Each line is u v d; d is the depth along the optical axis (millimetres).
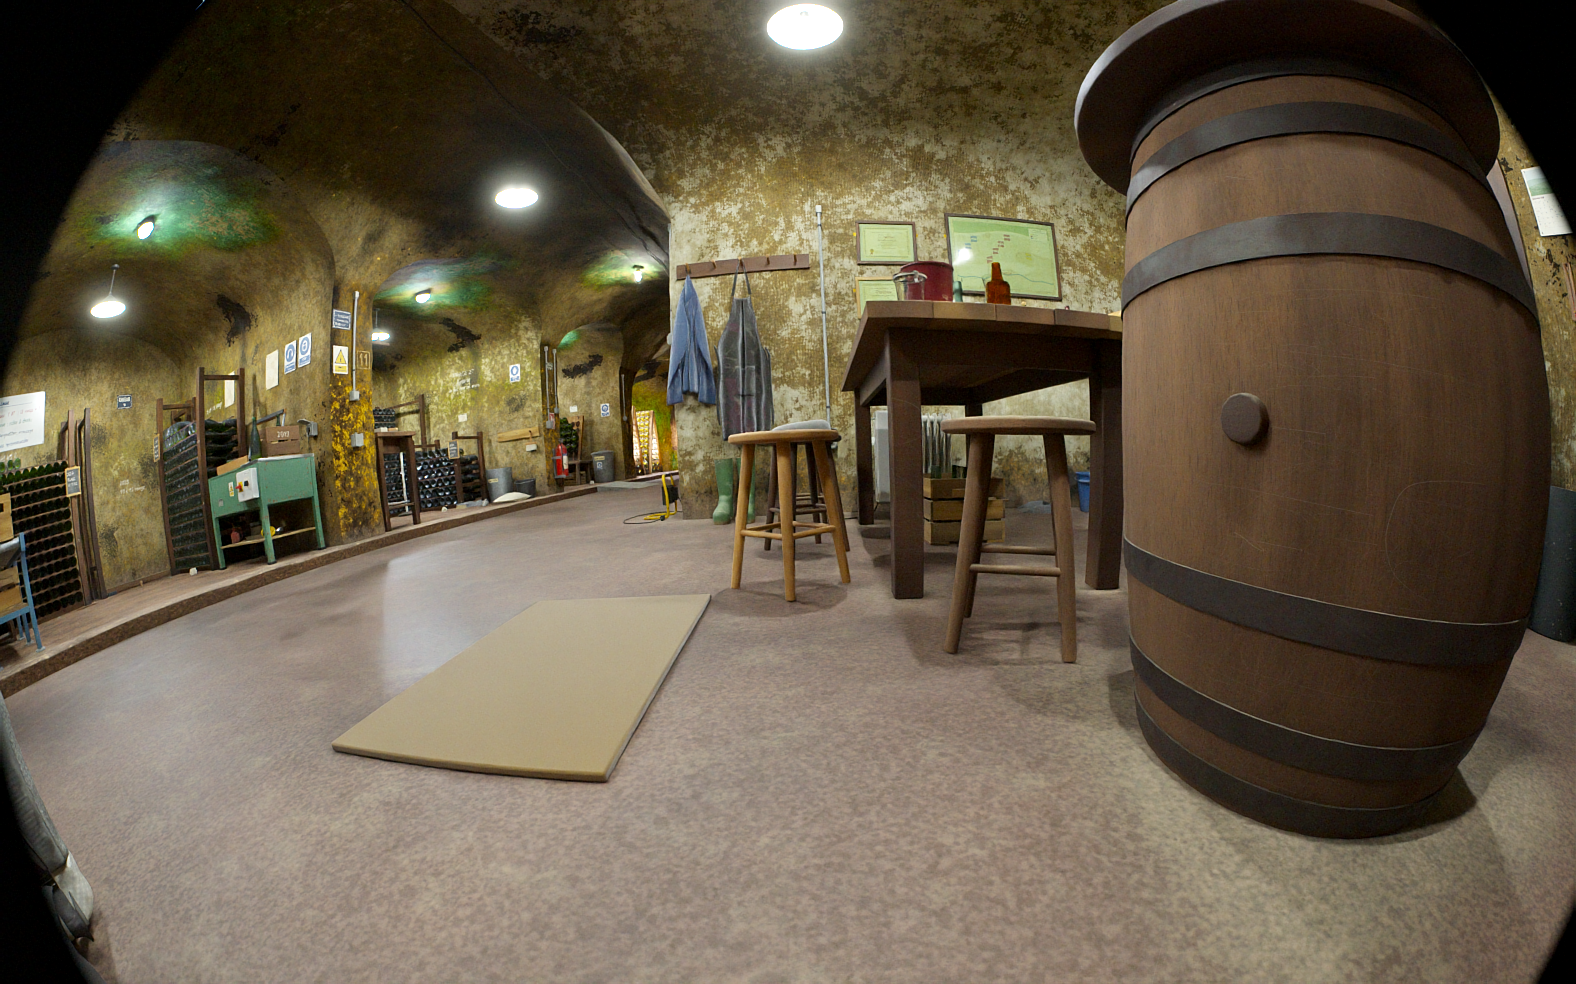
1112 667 907
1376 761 311
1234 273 355
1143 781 567
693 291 3015
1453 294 178
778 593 1546
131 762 407
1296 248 286
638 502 5045
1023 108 2258
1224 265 363
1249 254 331
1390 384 249
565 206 3917
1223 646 451
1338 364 285
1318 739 358
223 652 1035
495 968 336
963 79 2115
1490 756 325
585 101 2124
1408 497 256
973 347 1293
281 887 339
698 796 622
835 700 873
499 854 487
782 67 2059
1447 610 243
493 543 2940
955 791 607
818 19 1556
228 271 1962
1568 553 410
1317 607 343
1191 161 366
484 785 615
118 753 408
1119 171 617
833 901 448
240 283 2144
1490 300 151
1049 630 1127
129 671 771
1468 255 153
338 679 924
